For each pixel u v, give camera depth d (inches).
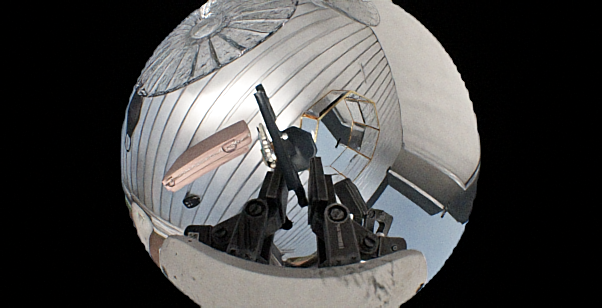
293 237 23.05
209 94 7.74
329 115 14.17
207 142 7.37
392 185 153.10
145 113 3.91
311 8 6.63
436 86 9.13
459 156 10.57
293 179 2.39
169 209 8.45
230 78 8.06
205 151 5.76
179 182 5.16
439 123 14.17
